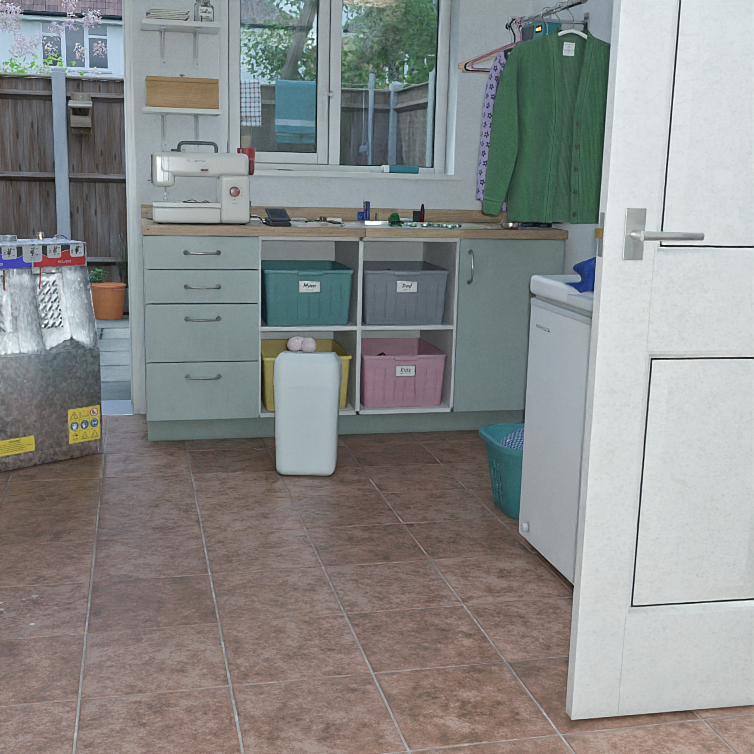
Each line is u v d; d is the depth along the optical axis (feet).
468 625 8.610
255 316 13.802
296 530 10.750
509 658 8.046
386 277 14.264
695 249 6.612
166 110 14.045
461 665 7.926
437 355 14.641
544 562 10.045
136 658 7.887
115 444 13.841
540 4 15.353
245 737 6.837
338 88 15.719
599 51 11.715
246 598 9.031
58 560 9.779
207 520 10.984
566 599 9.186
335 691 7.468
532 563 10.011
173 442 14.014
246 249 13.596
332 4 15.450
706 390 6.812
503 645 8.264
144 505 11.409
